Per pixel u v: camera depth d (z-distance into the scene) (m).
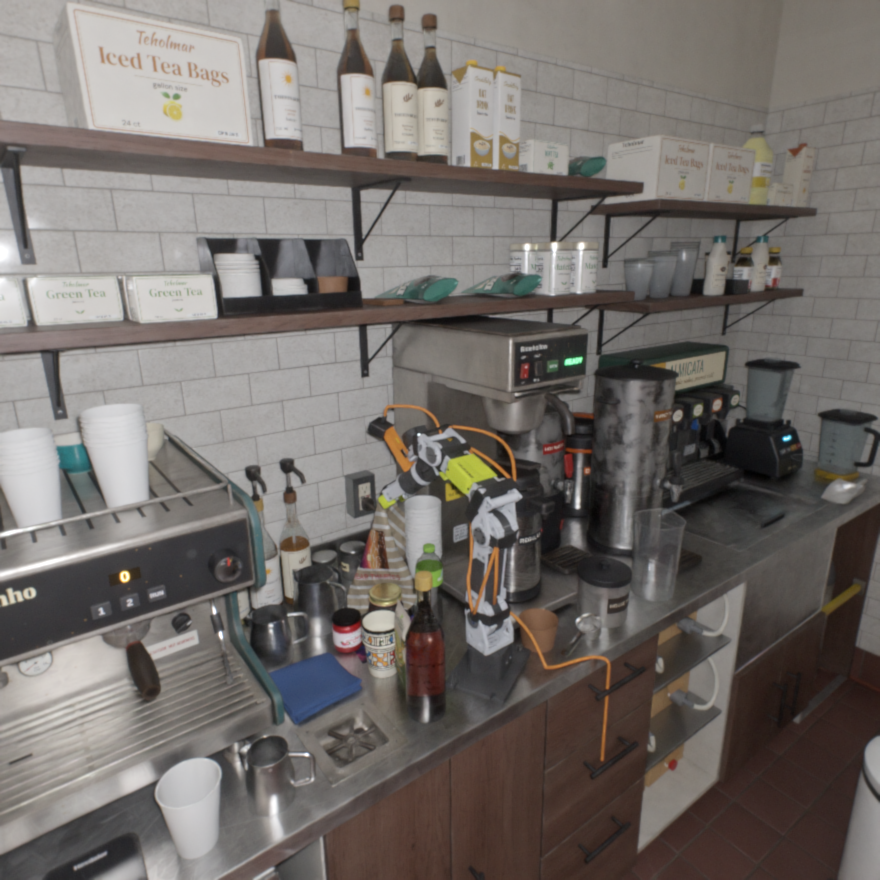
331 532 1.695
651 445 1.691
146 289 1.076
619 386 1.664
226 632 1.208
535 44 1.728
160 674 1.107
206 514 0.943
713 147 1.949
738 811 2.007
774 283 2.373
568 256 1.678
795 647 2.109
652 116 2.080
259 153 1.107
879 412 2.357
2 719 1.006
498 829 1.295
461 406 1.574
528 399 1.336
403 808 1.102
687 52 2.111
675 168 1.858
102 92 0.977
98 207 1.200
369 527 1.768
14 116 1.097
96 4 1.131
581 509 2.047
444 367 1.412
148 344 1.308
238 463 1.488
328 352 1.563
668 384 1.656
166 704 1.033
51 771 0.906
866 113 2.223
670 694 1.900
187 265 1.318
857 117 2.246
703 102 2.223
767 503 2.161
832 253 2.385
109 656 1.084
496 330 1.288
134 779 0.926
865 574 2.484
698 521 2.024
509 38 1.673
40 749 0.999
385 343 1.522
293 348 1.504
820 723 2.374
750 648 1.931
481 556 1.207
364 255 1.561
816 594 2.170
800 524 1.981
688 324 2.492
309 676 1.274
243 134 1.113
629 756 1.572
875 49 2.173
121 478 0.942
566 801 1.435
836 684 2.577
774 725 2.159
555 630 1.353
